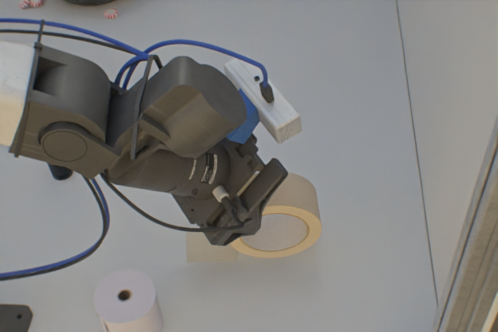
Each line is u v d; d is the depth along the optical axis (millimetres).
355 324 721
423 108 852
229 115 509
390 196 842
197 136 512
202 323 731
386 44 1056
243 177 598
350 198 842
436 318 591
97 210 849
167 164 545
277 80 1008
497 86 527
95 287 770
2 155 926
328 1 1146
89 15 1152
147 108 502
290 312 735
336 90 986
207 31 1103
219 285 763
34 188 881
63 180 888
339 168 879
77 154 501
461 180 638
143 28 1118
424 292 744
